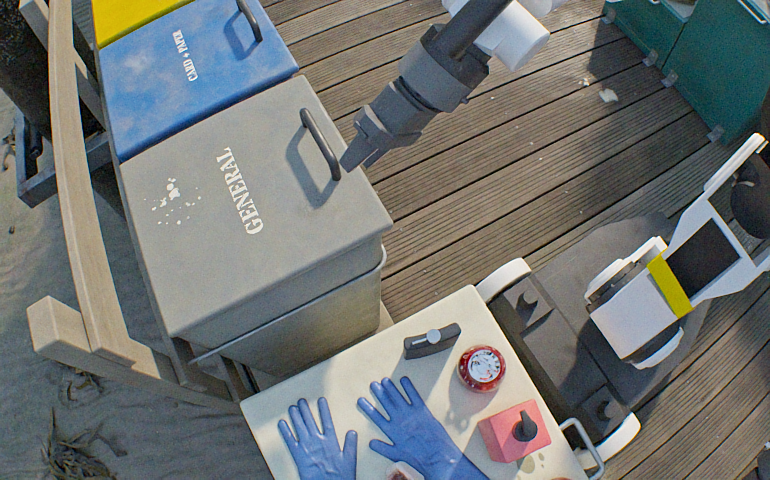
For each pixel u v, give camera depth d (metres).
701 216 0.648
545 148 1.644
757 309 1.361
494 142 1.659
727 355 1.309
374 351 0.866
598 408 1.087
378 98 0.570
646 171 1.595
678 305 0.696
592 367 1.154
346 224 0.755
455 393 0.829
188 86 0.890
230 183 0.794
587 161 1.619
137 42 0.960
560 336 1.192
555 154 1.633
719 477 1.147
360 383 0.843
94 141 1.803
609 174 1.594
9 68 1.388
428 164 1.632
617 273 0.809
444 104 0.555
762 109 0.485
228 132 0.837
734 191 0.622
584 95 1.738
